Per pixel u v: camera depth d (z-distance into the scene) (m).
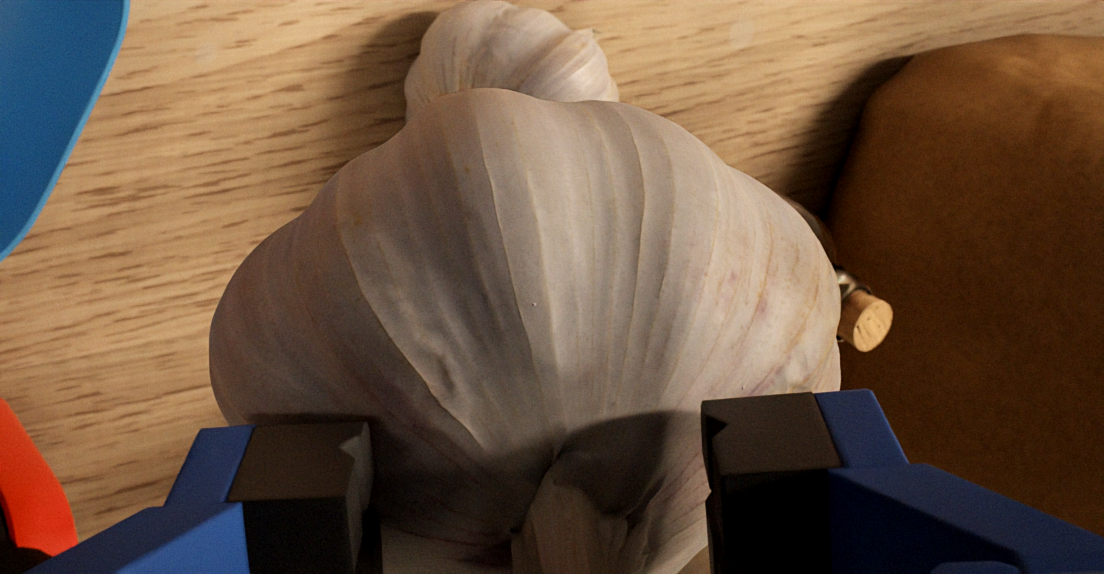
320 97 0.449
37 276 0.415
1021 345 0.510
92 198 0.418
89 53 0.362
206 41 0.423
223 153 0.437
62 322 0.424
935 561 0.115
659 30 0.517
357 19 0.449
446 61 0.434
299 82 0.444
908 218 0.545
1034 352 0.508
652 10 0.513
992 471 0.520
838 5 0.564
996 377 0.517
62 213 0.414
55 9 0.374
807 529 0.126
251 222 0.449
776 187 0.575
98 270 0.425
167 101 0.422
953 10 0.603
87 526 0.448
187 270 0.441
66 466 0.438
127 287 0.432
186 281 0.442
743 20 0.539
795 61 0.560
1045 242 0.505
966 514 0.114
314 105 0.449
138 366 0.442
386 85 0.461
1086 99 0.527
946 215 0.534
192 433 0.459
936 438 0.534
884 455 0.126
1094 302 0.494
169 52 0.418
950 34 0.606
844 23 0.569
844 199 0.570
